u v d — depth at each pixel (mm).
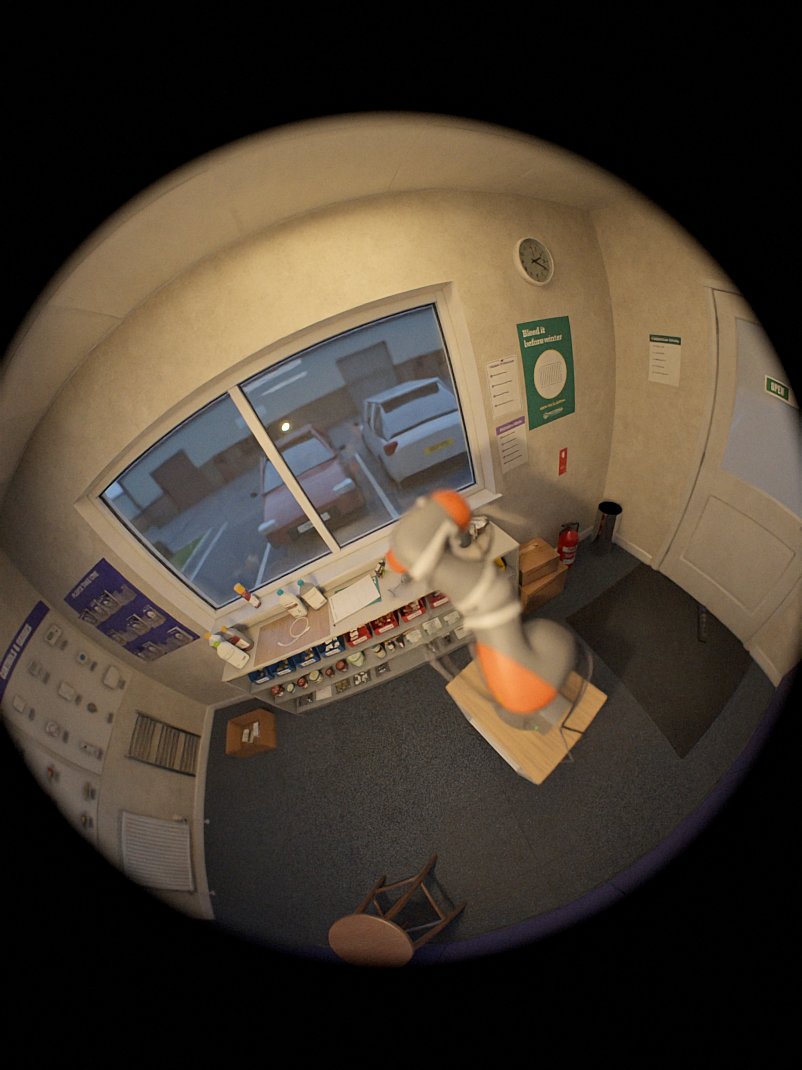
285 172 244
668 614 1201
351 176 342
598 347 1038
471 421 1256
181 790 1143
